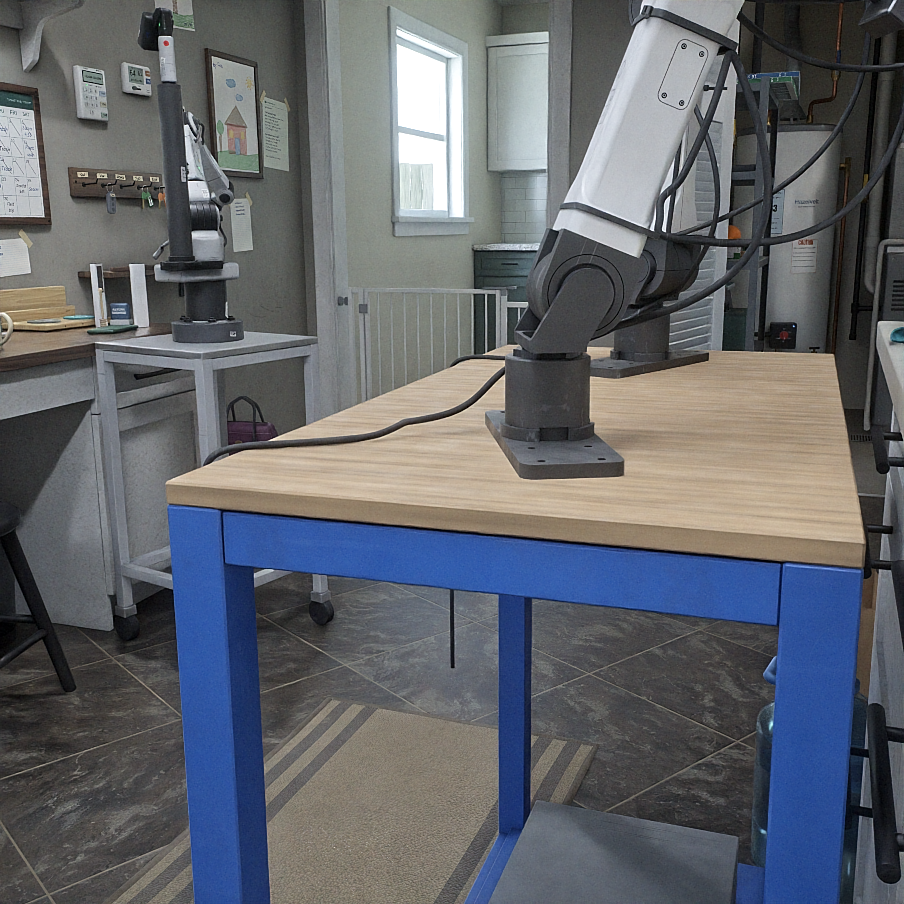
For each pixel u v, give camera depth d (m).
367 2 4.876
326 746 2.046
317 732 2.104
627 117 0.683
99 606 2.649
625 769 1.959
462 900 1.579
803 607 0.540
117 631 2.604
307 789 1.892
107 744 2.075
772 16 5.439
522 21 6.705
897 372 0.833
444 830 1.760
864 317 5.586
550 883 1.222
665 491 0.621
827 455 0.713
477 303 6.588
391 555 0.617
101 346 2.422
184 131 2.277
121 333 2.669
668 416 0.863
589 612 2.748
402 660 2.455
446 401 0.947
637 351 1.134
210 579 0.662
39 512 2.653
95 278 2.812
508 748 1.483
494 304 6.559
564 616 2.721
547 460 0.662
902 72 5.285
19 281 2.920
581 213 0.687
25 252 2.931
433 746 2.041
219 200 2.701
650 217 0.698
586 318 0.692
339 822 1.788
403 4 5.265
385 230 5.239
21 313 2.828
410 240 5.554
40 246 2.987
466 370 1.149
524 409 0.720
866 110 5.377
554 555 0.582
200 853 0.713
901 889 0.819
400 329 5.507
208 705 0.684
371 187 5.049
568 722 2.144
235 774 0.690
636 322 0.726
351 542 0.624
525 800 1.502
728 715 2.170
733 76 3.658
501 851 1.452
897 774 0.871
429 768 1.961
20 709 2.232
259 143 4.027
